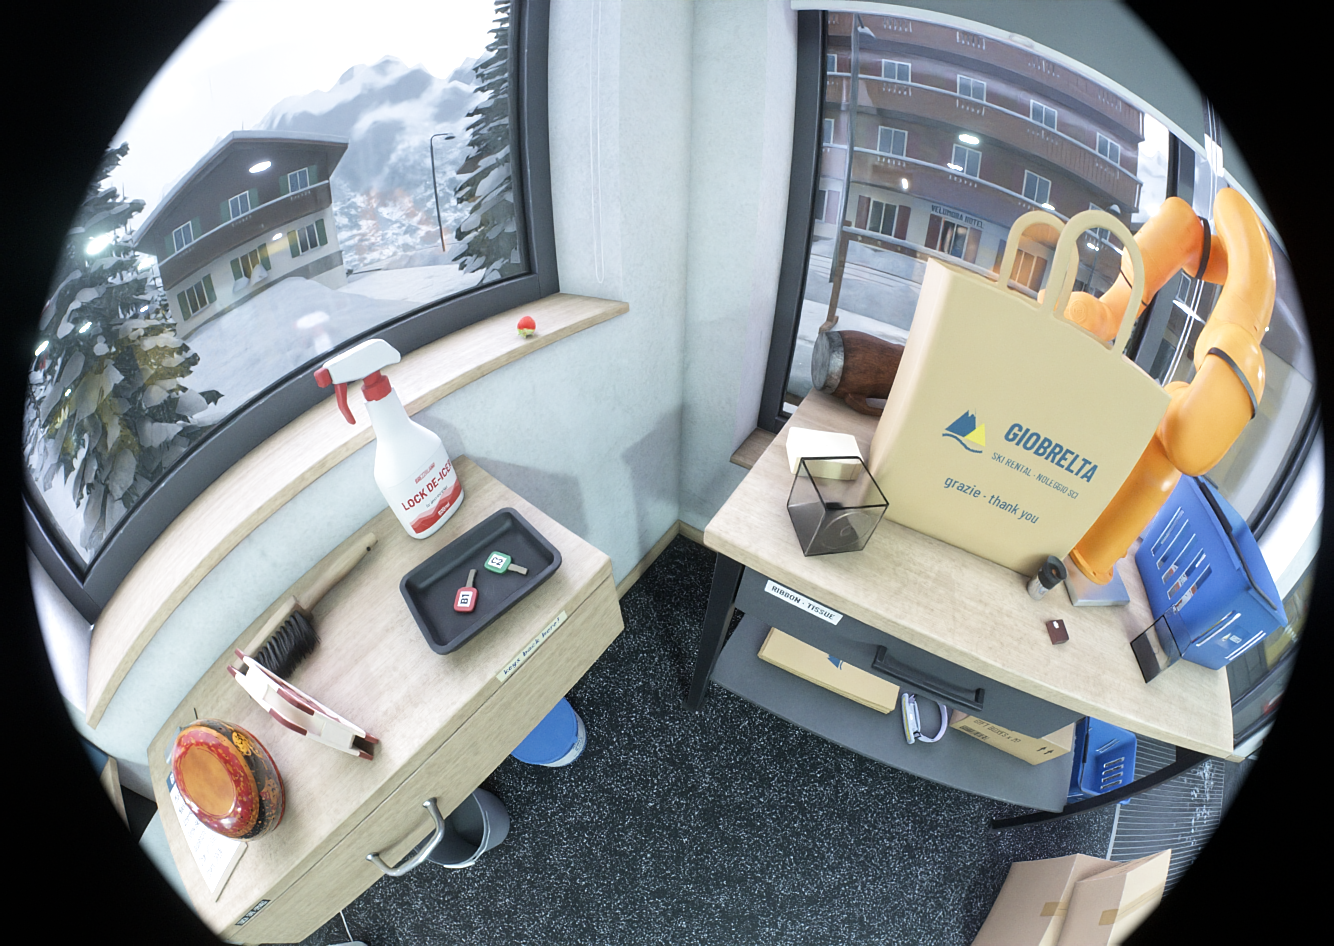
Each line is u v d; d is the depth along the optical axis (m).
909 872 0.474
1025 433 0.263
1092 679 0.200
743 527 0.411
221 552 0.205
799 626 0.438
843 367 0.562
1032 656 0.250
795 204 0.765
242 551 0.243
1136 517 0.222
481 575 0.367
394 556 0.378
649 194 0.628
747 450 1.152
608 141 0.506
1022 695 0.262
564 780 0.777
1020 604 0.303
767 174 0.633
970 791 0.455
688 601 1.260
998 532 0.333
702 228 0.763
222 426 0.282
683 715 0.951
